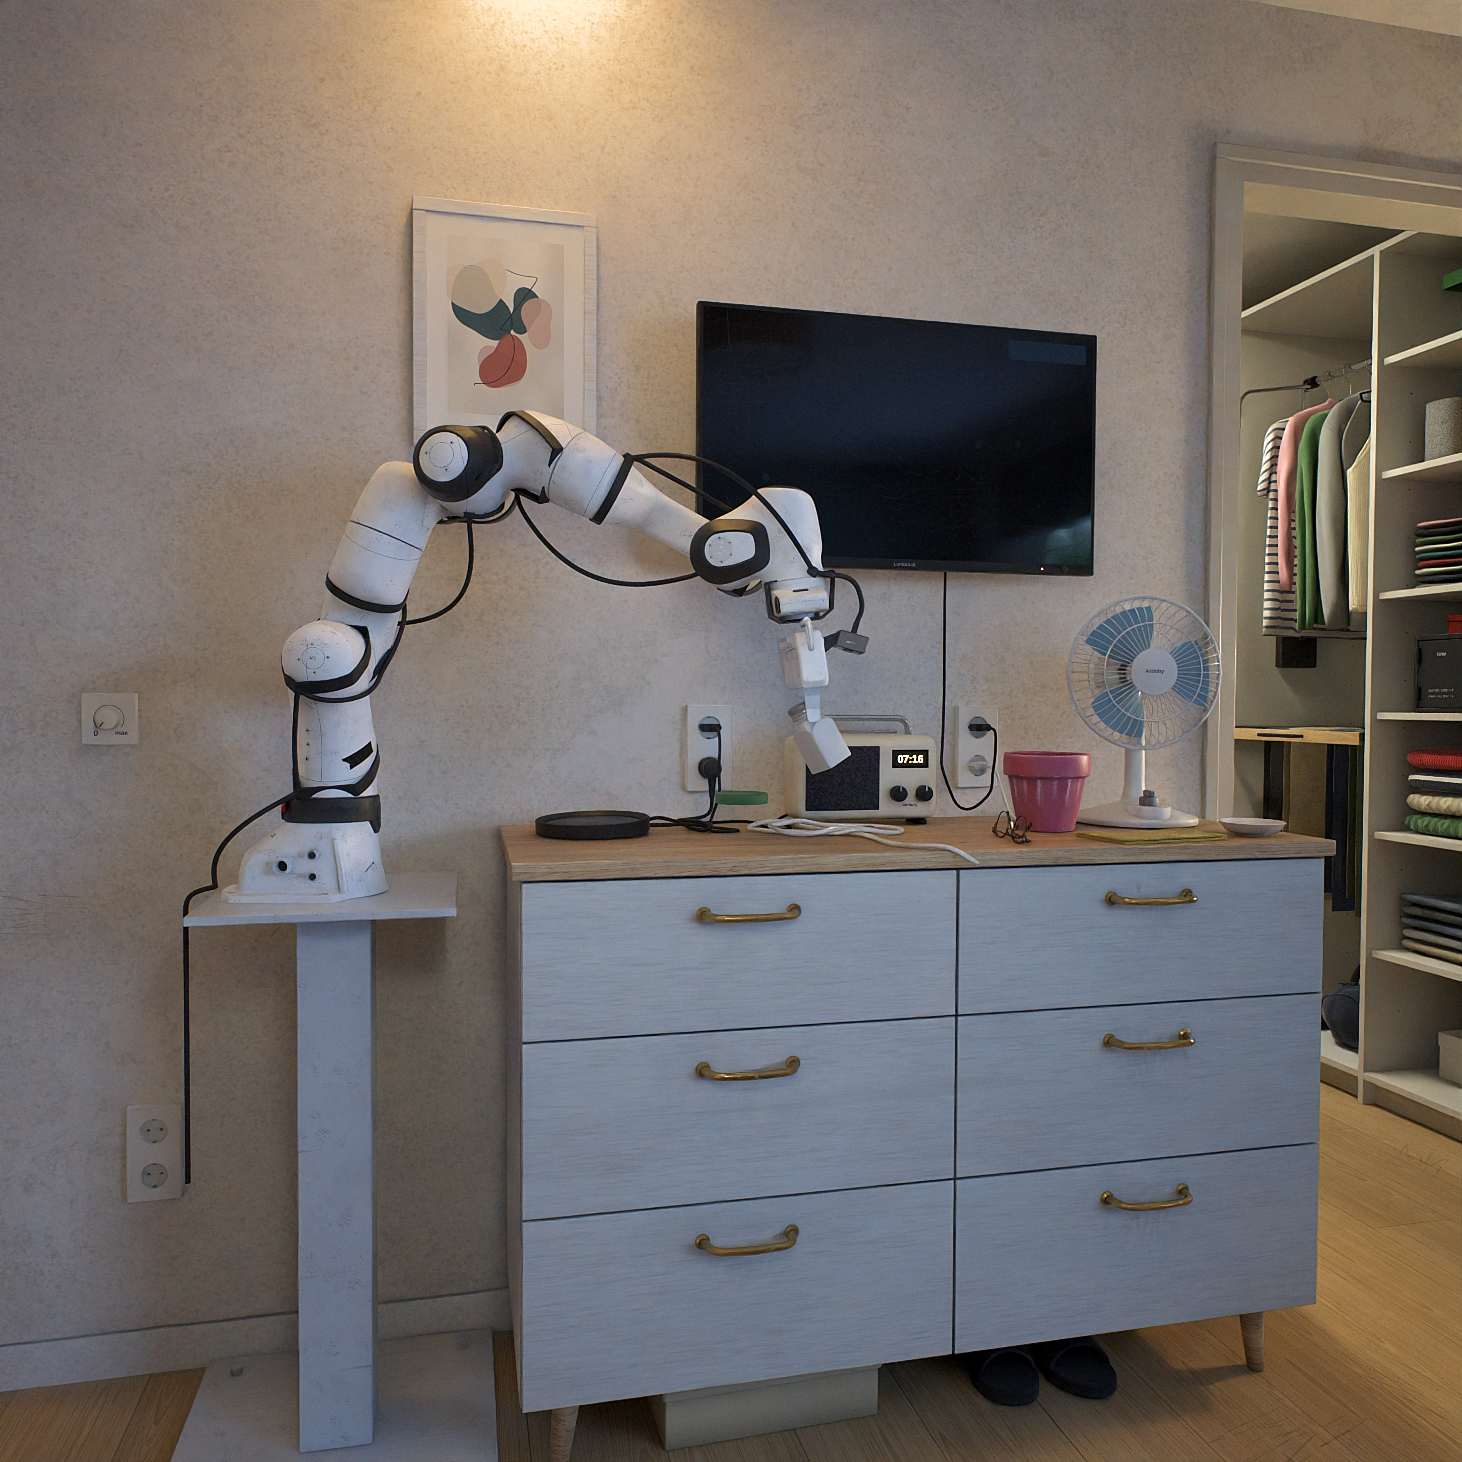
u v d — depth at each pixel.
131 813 1.789
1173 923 1.711
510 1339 1.919
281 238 1.816
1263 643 3.691
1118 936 1.690
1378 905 3.056
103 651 1.773
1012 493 1.994
